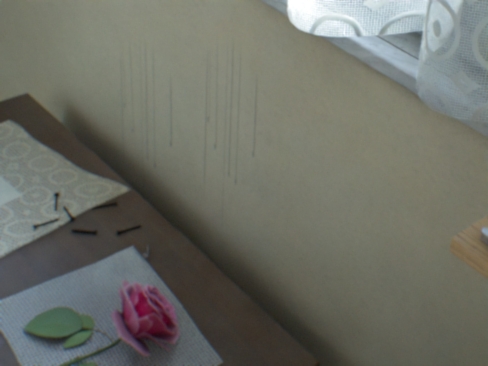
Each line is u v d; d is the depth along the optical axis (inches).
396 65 43.48
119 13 65.81
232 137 59.28
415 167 46.68
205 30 57.92
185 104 62.60
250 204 60.02
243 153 58.84
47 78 78.86
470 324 47.05
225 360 53.82
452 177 44.84
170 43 61.69
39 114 73.78
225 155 60.60
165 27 61.55
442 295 48.05
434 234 47.10
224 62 57.36
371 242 51.34
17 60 82.59
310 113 52.12
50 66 77.65
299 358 54.44
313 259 56.28
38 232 61.78
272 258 59.89
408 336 51.29
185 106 62.69
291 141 54.37
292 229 57.09
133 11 64.19
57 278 58.24
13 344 53.55
